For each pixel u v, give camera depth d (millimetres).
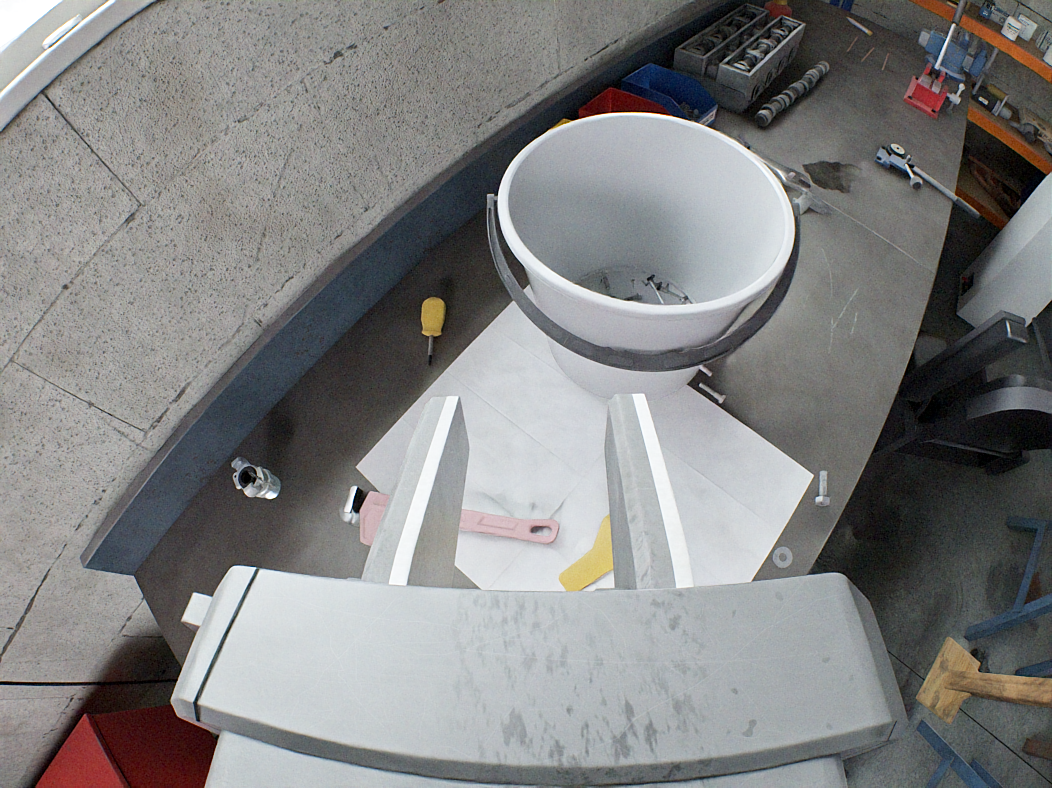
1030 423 740
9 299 284
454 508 108
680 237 554
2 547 370
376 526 519
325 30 390
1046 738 743
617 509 95
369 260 617
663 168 485
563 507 525
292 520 559
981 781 568
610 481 108
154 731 565
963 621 1031
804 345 565
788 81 830
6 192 235
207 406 531
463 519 517
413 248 671
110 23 214
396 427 593
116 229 352
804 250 628
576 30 664
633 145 469
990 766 784
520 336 624
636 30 773
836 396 530
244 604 55
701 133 422
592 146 468
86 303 363
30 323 315
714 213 484
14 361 316
